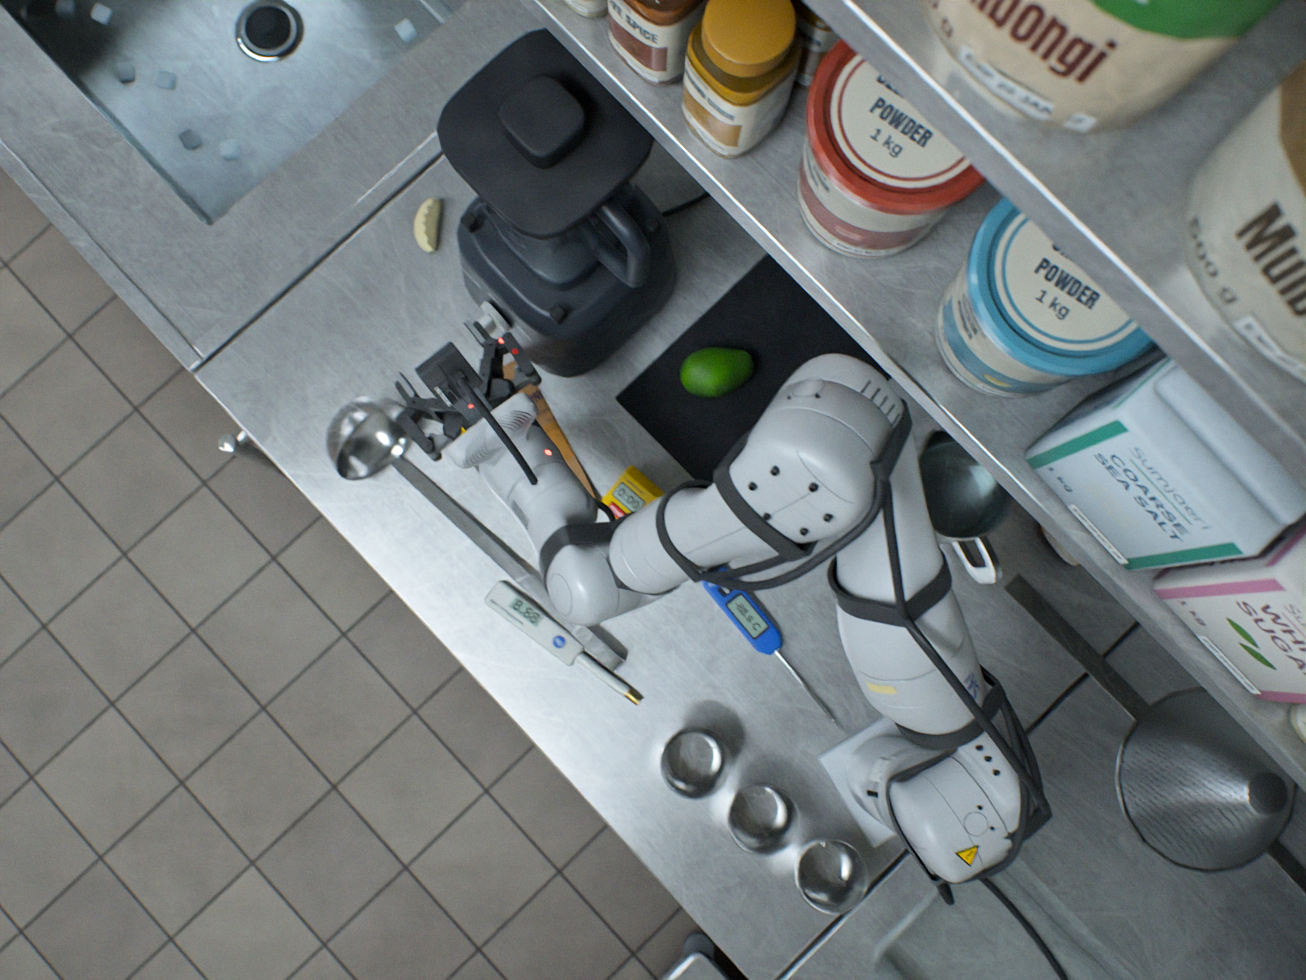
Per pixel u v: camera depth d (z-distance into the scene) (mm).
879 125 743
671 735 1319
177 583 2244
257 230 1400
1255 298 502
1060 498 847
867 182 737
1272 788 1180
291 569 2246
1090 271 561
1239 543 675
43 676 2224
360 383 1371
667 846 1305
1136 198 542
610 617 1019
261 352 1376
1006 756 842
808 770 1314
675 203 1395
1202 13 435
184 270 1395
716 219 1392
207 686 2220
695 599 1338
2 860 2183
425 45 1427
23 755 2207
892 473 806
